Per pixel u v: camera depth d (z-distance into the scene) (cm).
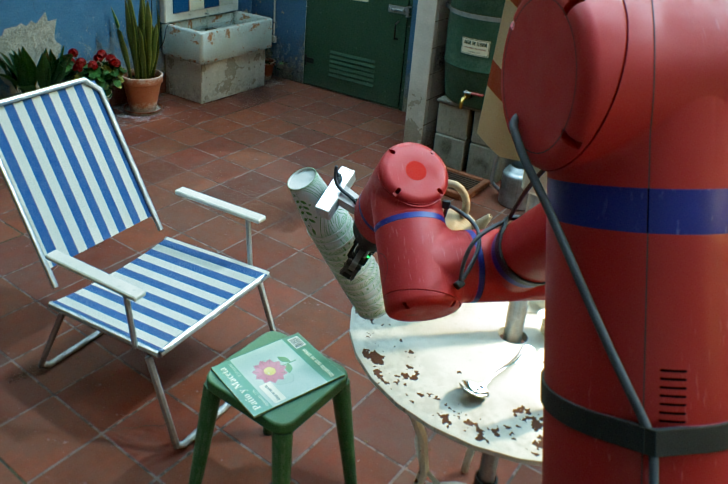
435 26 398.8
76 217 237.7
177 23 509.9
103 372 240.8
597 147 41.3
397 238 96.3
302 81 558.0
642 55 39.5
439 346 145.3
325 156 423.3
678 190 40.5
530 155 45.9
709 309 40.9
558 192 45.5
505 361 141.8
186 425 220.1
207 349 254.2
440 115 408.4
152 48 473.9
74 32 451.3
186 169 398.2
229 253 316.0
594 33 39.5
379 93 513.6
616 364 41.6
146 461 206.4
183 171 395.4
